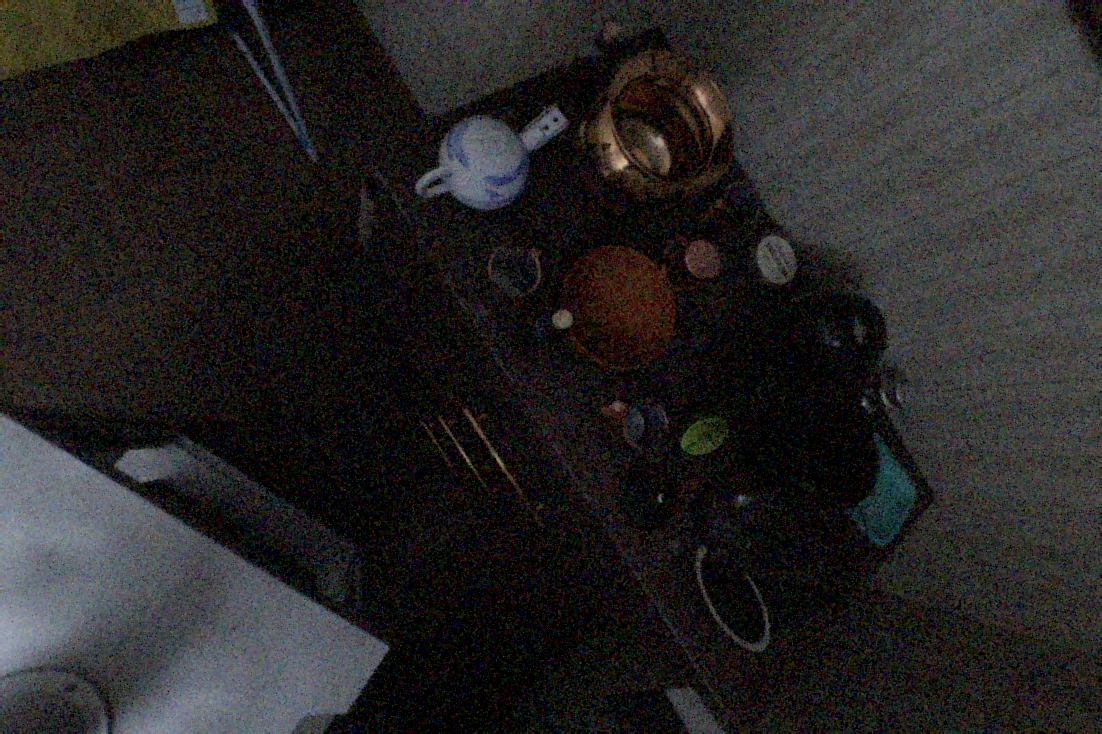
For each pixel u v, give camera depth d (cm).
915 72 45.9
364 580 79.6
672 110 56.1
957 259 51.3
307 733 7.6
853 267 60.5
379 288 85.3
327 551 99.2
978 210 47.7
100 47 74.0
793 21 51.6
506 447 73.3
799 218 62.7
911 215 52.5
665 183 46.6
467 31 96.5
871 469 53.0
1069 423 51.2
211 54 119.4
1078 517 55.4
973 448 60.7
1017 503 60.1
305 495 112.6
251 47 122.8
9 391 97.7
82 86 109.4
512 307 51.2
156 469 91.7
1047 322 48.1
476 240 50.9
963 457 62.4
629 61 47.4
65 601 49.9
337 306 120.8
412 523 119.4
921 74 45.7
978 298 51.7
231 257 114.5
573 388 52.2
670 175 58.8
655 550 52.7
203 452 95.5
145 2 72.4
